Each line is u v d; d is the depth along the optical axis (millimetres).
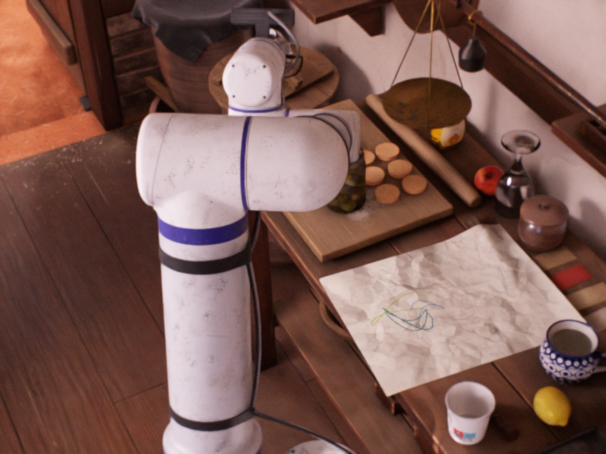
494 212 2427
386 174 2477
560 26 2252
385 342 2152
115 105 3856
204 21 3277
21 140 3886
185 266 1587
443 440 1977
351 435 2903
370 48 3077
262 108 2085
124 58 3757
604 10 2111
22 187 3694
